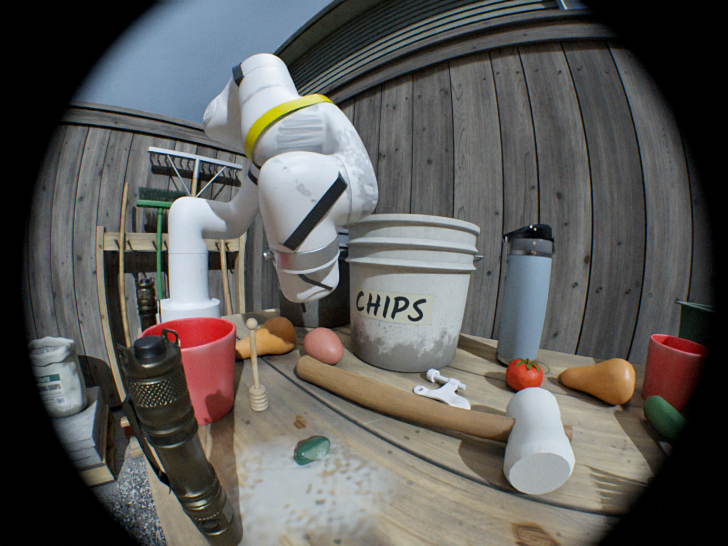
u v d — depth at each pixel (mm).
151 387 55
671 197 238
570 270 424
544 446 112
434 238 300
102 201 694
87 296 676
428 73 594
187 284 337
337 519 109
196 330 235
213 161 1102
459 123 559
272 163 168
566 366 327
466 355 407
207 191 1187
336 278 271
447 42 517
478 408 243
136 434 56
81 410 462
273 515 103
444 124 588
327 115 205
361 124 782
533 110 427
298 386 291
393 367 339
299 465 154
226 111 240
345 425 215
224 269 1160
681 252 234
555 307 449
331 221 208
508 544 77
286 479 138
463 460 164
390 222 306
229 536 70
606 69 267
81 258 638
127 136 718
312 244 205
